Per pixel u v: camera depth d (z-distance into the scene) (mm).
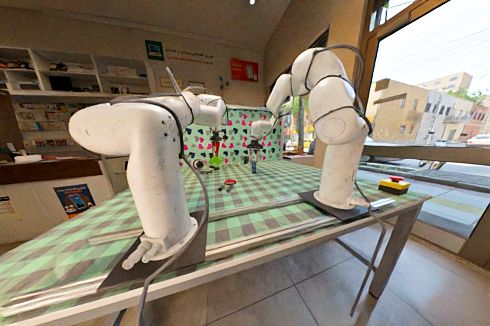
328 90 280
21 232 1104
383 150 1178
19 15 1853
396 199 437
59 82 2082
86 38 2176
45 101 2199
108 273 196
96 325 569
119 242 283
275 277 766
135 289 188
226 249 236
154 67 2601
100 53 2288
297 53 2051
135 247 241
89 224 354
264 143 1401
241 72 3160
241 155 1357
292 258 888
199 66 2849
